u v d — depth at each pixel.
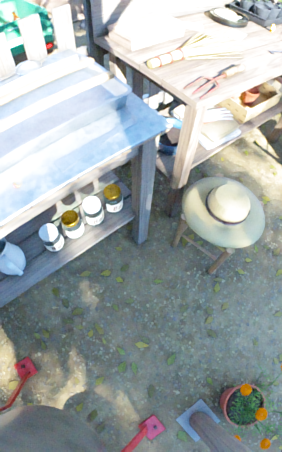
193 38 0.936
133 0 0.867
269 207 1.523
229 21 0.998
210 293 1.285
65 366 1.113
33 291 1.275
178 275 1.328
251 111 1.369
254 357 1.133
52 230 0.976
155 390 1.072
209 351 1.153
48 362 1.118
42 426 0.515
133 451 0.937
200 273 1.333
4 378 1.068
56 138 0.663
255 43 0.955
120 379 1.094
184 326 1.210
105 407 1.032
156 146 0.787
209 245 1.405
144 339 1.178
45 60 0.877
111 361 1.132
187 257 1.373
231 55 0.880
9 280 1.007
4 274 1.018
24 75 0.740
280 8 1.057
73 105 0.737
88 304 1.254
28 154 0.641
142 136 0.681
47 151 0.655
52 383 1.073
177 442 0.956
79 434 0.581
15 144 0.665
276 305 1.250
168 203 1.388
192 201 1.142
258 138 1.797
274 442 0.928
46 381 1.076
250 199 1.153
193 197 1.152
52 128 0.619
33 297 1.261
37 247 1.077
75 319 1.218
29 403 1.018
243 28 1.031
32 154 0.651
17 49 1.810
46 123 0.701
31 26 0.761
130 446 0.763
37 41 0.822
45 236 0.964
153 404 1.042
